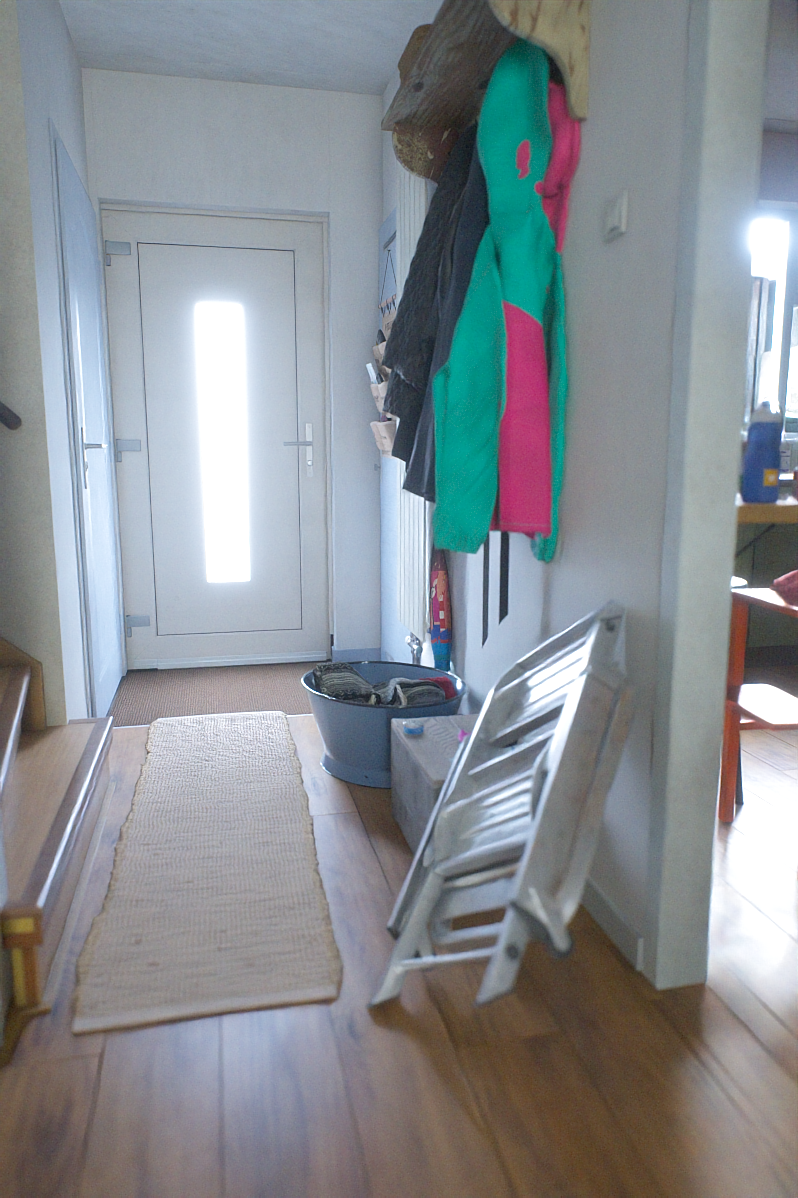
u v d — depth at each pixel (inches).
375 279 153.22
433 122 101.36
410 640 128.24
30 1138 50.42
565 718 59.03
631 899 68.03
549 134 73.10
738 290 56.39
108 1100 53.38
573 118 71.01
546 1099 53.46
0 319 93.66
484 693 103.87
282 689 146.83
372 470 158.83
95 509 127.57
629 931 67.56
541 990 64.30
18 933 60.98
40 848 70.37
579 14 68.95
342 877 81.43
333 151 148.07
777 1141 50.20
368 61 135.48
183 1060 56.90
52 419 100.50
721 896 77.93
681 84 56.63
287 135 145.99
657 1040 58.83
